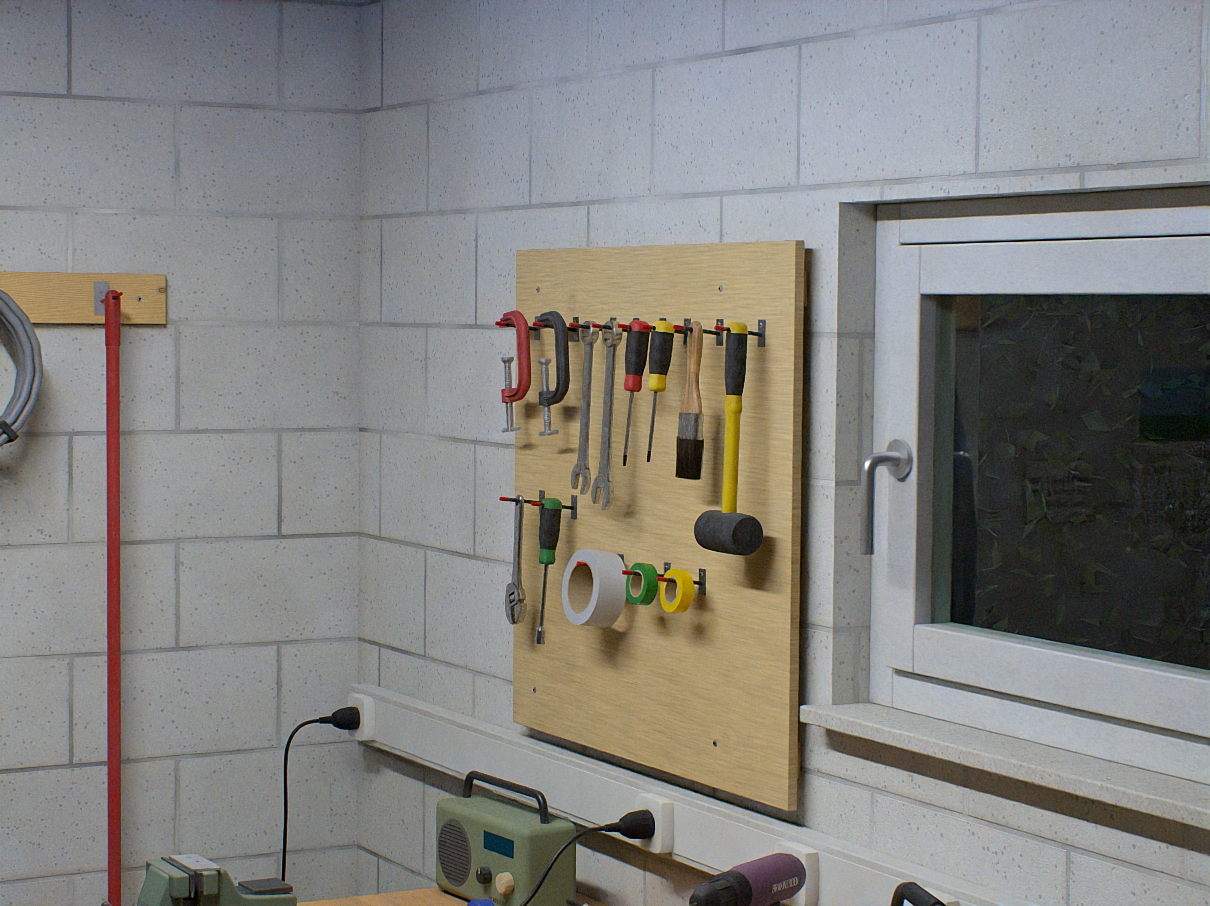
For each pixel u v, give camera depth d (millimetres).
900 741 3223
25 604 4513
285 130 4705
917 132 3235
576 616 3825
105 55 4532
